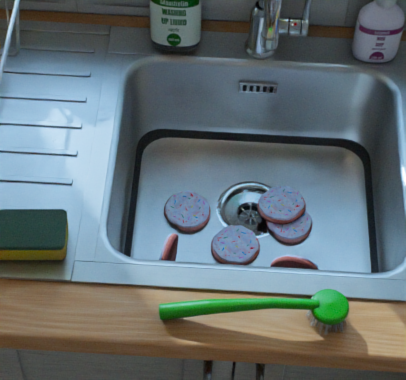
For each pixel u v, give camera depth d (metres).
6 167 1.431
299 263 1.445
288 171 1.650
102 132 1.474
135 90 1.591
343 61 1.577
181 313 1.261
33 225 1.325
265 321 1.282
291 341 1.264
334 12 1.610
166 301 1.298
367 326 1.280
